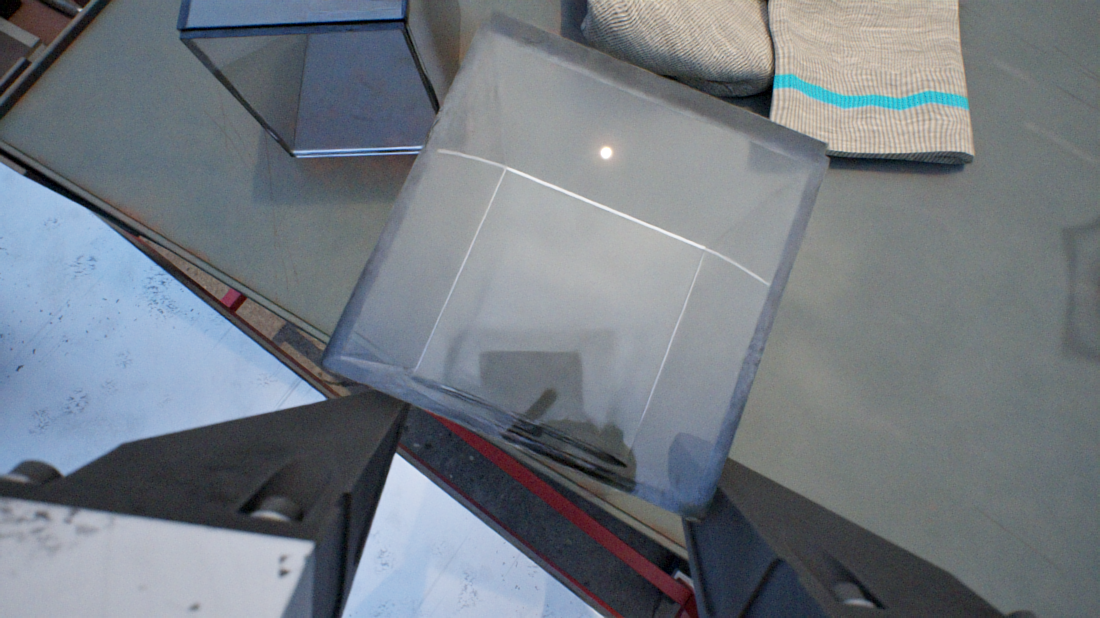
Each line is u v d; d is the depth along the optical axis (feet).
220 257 0.799
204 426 0.278
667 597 2.961
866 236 0.769
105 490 0.209
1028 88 0.821
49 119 0.875
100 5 0.924
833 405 0.709
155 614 0.164
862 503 0.676
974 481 0.678
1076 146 0.793
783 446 0.698
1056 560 0.651
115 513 0.196
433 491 0.993
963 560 0.655
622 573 3.173
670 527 0.678
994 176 0.785
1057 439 0.687
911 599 0.254
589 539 3.228
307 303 0.775
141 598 0.167
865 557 0.288
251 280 0.787
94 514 0.187
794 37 0.786
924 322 0.733
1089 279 0.740
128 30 0.916
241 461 0.251
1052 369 0.710
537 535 3.245
